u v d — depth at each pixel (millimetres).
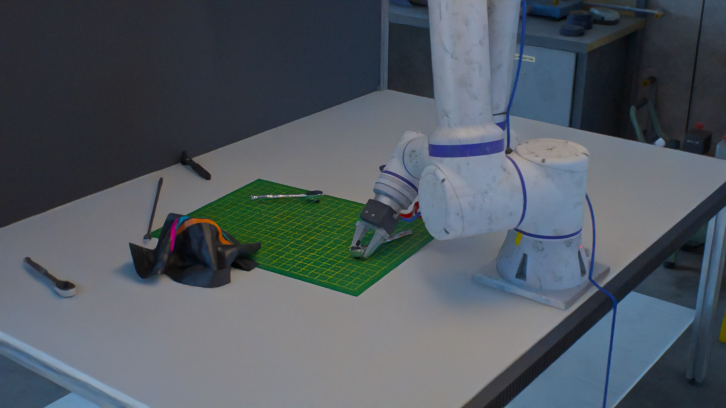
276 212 2540
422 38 4958
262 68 3075
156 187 2701
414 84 5072
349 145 3037
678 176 2811
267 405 1744
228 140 3027
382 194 2298
